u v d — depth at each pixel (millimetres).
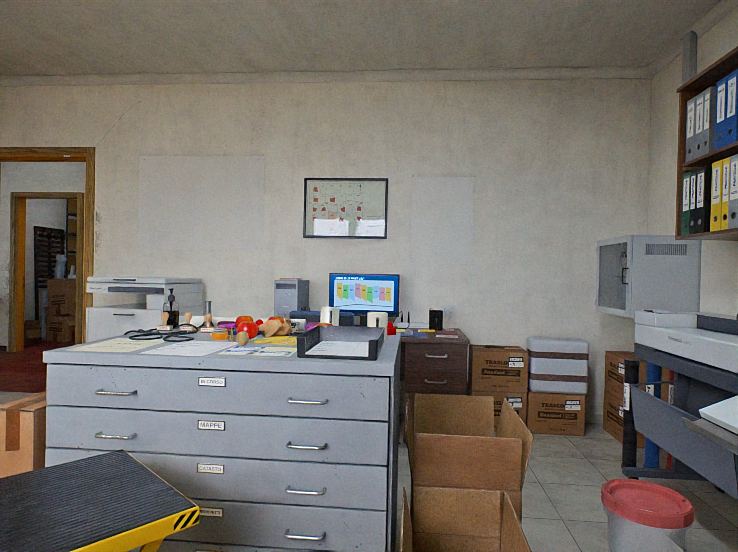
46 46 3509
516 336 3779
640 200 3690
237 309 3972
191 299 3734
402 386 3859
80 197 6165
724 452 1801
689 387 2548
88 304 4071
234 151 3964
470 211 3802
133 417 1439
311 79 3892
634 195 3694
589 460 2957
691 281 2994
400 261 3853
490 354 3465
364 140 3870
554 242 3748
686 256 2995
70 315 7277
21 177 6288
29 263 7329
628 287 3036
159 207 4023
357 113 3873
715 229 2346
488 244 3792
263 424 1405
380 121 3858
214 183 3980
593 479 2677
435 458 1622
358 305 3571
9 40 3429
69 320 7206
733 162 2227
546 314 3757
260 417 1406
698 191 2494
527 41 3279
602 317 3721
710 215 2437
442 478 1627
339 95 3885
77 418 1454
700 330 2337
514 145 3769
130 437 1412
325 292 3907
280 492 1402
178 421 1427
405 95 3839
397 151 3848
